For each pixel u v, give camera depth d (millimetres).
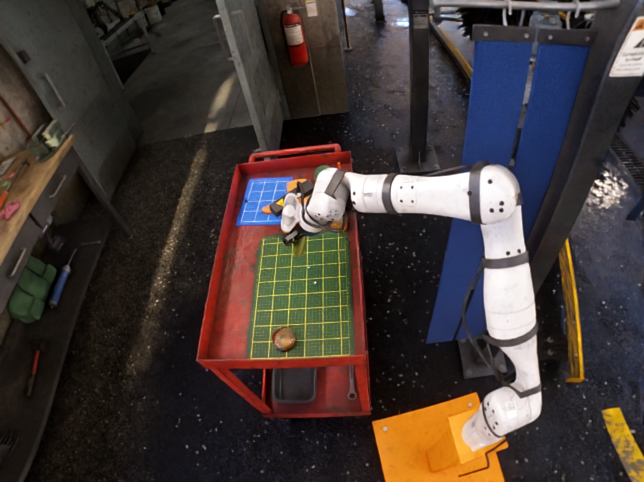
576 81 584
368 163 2629
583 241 1947
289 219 878
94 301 2204
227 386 1756
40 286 1935
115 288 2248
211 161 2925
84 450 1573
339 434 1542
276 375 1558
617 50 487
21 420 1488
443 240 2122
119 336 2013
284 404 1513
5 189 1652
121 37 6212
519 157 748
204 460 1522
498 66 586
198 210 2582
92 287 2282
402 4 4907
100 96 2657
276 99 2881
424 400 1580
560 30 509
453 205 568
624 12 458
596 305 1681
